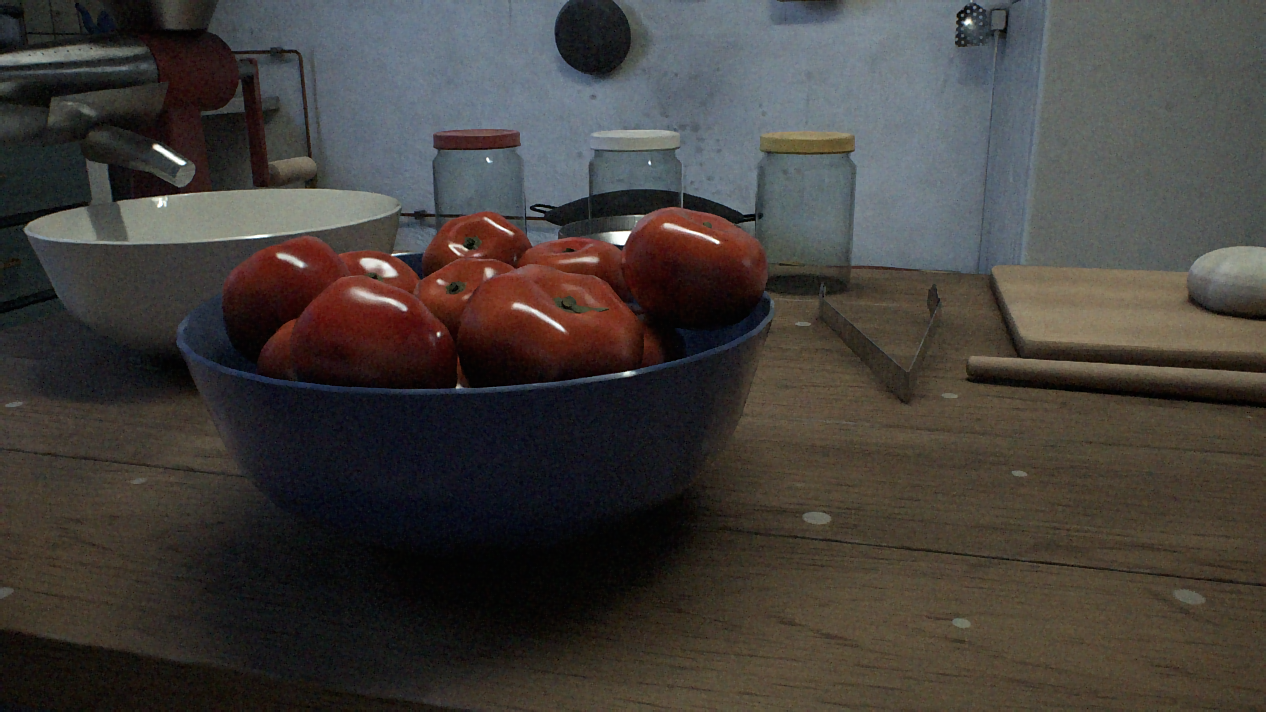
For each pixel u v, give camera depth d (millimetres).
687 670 342
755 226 2518
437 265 512
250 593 395
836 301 859
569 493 354
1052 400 606
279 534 444
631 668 344
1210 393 597
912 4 2278
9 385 656
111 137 741
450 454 335
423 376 339
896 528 444
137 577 408
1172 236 1663
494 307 356
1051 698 324
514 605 385
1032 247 1727
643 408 350
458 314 424
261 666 347
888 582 398
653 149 887
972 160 2340
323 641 362
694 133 2491
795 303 853
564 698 328
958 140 2336
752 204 2504
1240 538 430
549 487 349
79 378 670
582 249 487
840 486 488
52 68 713
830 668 342
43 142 705
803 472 505
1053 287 828
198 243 604
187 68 831
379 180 2750
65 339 767
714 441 397
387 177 2742
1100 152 1656
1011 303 776
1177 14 1570
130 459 531
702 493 482
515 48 2547
